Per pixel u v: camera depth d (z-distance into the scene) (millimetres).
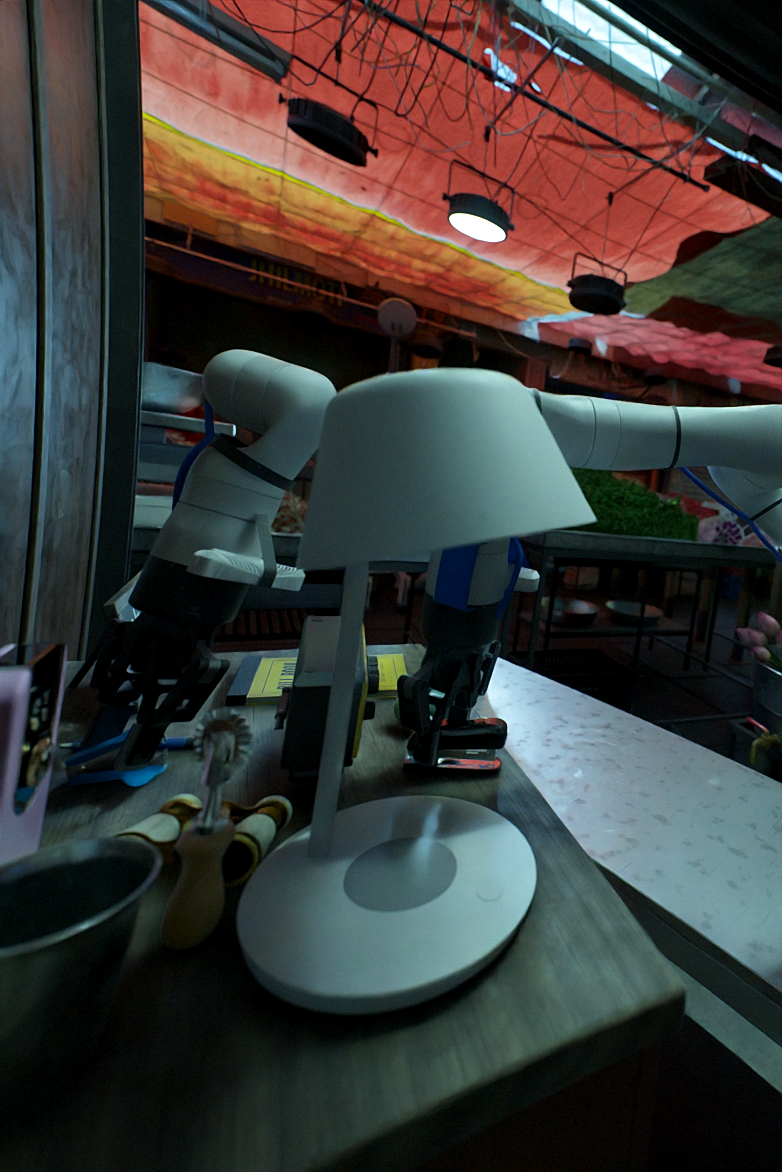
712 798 1022
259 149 3535
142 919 414
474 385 364
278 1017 358
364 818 499
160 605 532
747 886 821
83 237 937
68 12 875
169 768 577
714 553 2365
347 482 346
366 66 2682
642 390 7596
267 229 5028
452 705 636
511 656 2789
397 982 361
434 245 4429
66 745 592
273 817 478
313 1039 348
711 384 7746
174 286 6766
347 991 354
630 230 3705
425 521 329
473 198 2577
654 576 7252
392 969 368
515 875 452
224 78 2923
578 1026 371
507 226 2706
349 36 2554
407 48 2572
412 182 3575
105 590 1169
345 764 541
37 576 776
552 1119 377
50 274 747
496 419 363
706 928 736
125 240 1117
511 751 1076
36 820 438
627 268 4232
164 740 606
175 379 1469
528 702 1301
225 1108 315
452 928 400
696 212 3464
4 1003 291
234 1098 319
